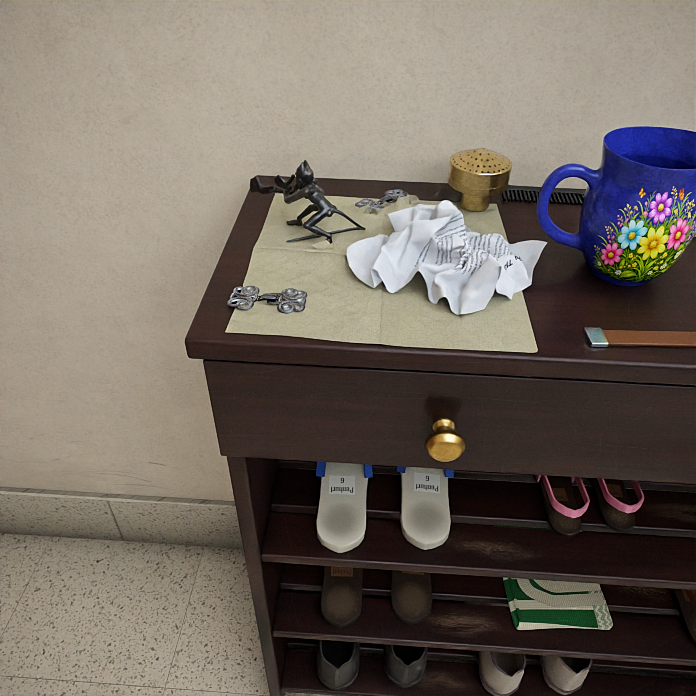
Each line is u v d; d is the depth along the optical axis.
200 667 1.108
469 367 0.492
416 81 0.669
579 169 0.521
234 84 0.683
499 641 0.871
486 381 0.505
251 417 0.552
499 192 0.640
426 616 0.887
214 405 0.544
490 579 0.943
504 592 0.927
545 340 0.499
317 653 0.995
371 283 0.548
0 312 0.923
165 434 1.083
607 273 0.552
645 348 0.493
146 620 1.173
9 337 0.955
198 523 1.239
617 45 0.634
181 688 1.081
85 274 0.867
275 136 0.719
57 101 0.708
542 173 0.728
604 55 0.641
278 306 0.525
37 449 1.134
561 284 0.563
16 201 0.797
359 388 0.519
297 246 0.603
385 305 0.530
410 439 0.557
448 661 1.123
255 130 0.716
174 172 0.757
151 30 0.652
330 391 0.524
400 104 0.686
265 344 0.491
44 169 0.765
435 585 0.934
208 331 0.501
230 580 1.238
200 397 1.016
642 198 0.494
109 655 1.122
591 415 0.523
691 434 0.530
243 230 0.630
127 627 1.162
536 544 0.760
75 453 1.135
